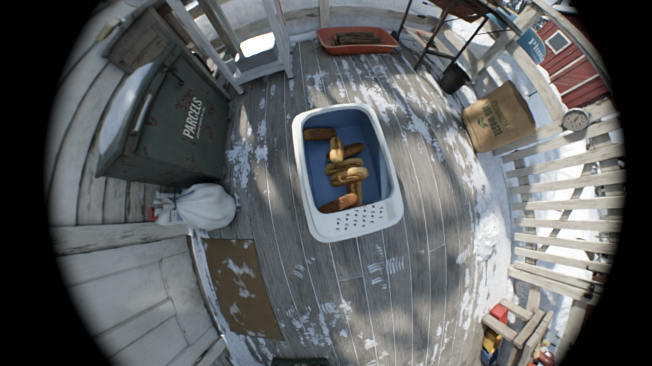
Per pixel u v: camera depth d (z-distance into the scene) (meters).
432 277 0.570
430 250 0.606
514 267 0.471
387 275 0.586
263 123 0.745
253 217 0.641
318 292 0.566
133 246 0.221
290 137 0.725
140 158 0.189
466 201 0.657
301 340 0.485
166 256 0.385
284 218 0.643
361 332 0.503
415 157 0.709
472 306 0.489
